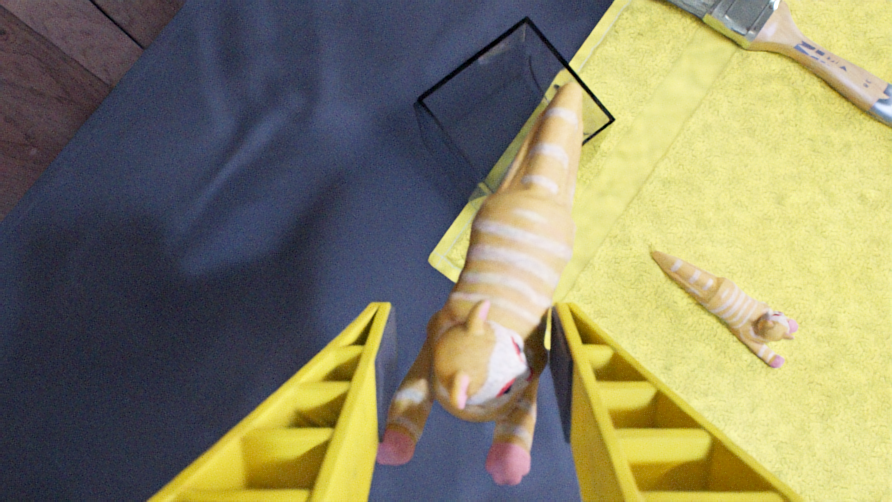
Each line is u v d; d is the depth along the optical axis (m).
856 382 0.427
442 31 0.476
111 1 0.719
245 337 0.451
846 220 0.442
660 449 0.095
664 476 0.096
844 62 0.443
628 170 0.452
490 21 0.476
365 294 0.452
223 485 0.093
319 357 0.121
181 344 0.452
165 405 0.447
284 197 0.464
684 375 0.432
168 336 0.453
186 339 0.452
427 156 0.464
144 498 0.439
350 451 0.098
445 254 0.449
